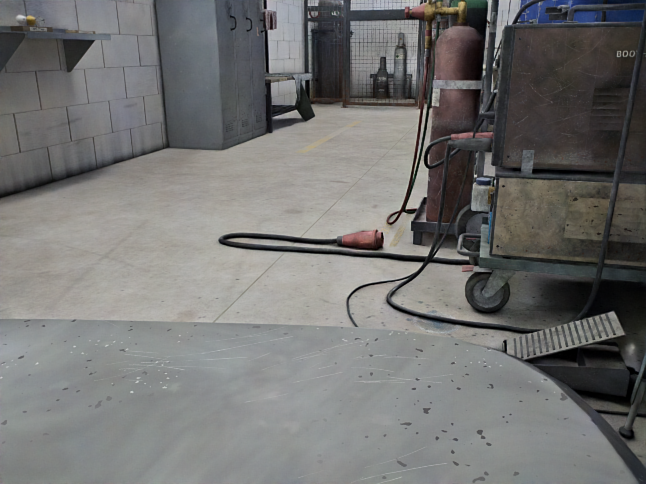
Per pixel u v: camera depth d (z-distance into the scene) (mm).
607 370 1254
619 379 1253
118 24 3806
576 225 1552
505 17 8147
